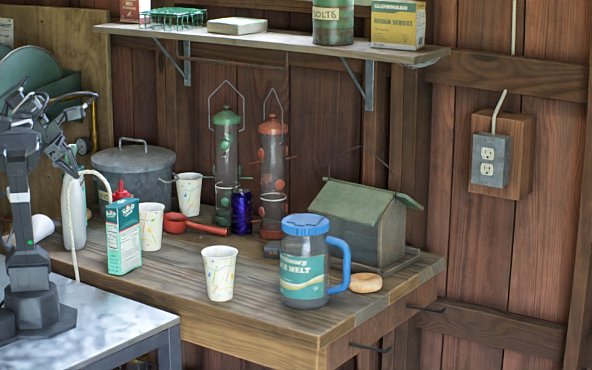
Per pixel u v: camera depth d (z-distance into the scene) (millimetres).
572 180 2487
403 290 2468
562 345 2551
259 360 2319
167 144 3116
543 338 2579
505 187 2502
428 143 2686
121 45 3196
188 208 2946
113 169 2820
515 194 2490
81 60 3221
